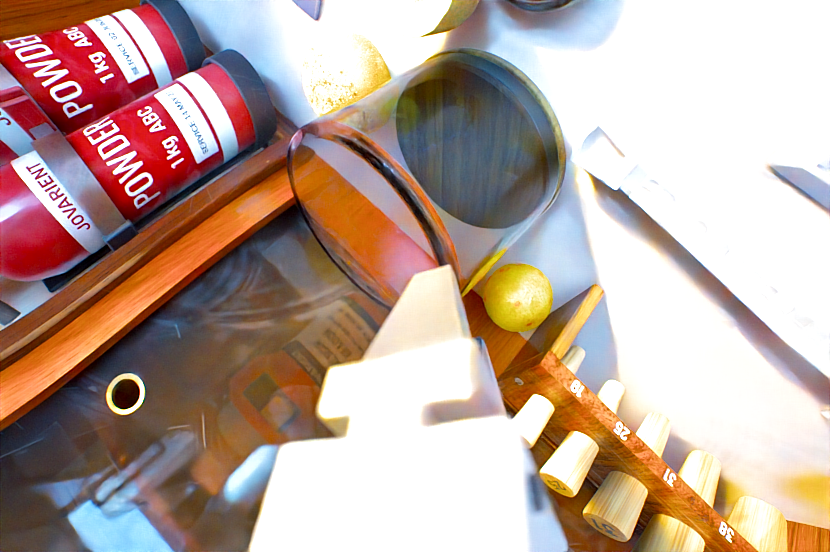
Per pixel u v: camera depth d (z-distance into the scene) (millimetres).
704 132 140
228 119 298
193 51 333
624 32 137
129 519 494
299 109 343
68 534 430
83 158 236
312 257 466
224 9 317
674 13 122
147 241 275
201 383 523
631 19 132
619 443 199
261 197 328
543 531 55
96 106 297
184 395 500
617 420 201
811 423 182
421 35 155
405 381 66
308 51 236
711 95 130
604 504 204
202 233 302
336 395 69
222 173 362
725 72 122
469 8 148
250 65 298
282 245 433
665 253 189
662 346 228
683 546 195
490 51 185
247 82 297
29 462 303
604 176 172
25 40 264
